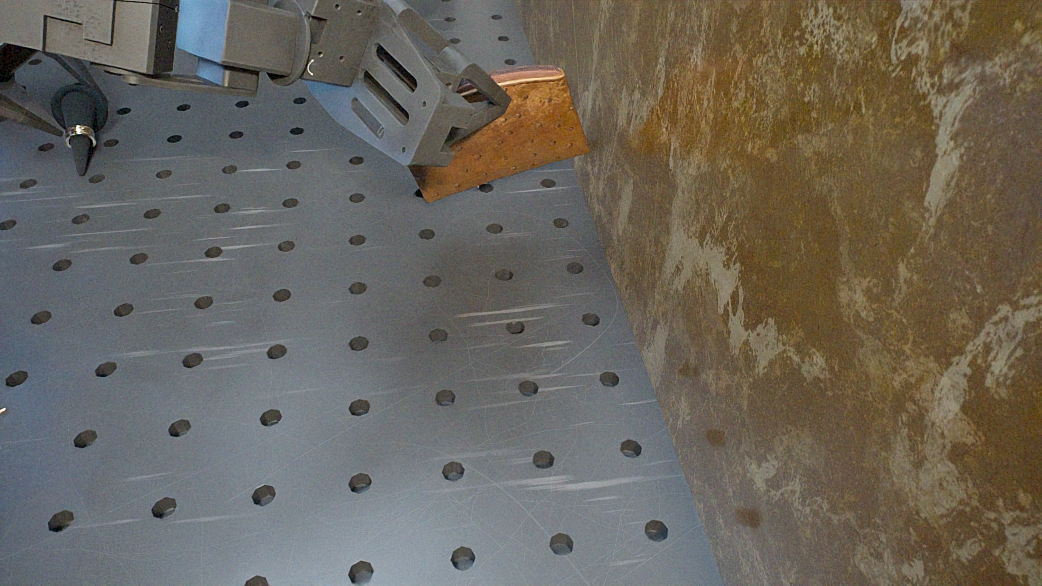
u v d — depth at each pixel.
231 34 0.315
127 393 0.443
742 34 0.294
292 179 0.597
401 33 0.340
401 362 0.466
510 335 0.484
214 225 0.555
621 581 0.370
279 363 0.463
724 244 0.330
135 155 0.615
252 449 0.418
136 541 0.378
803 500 0.280
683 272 0.385
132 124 0.647
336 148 0.630
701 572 0.374
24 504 0.391
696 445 0.390
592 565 0.375
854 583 0.251
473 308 0.501
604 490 0.406
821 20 0.238
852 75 0.225
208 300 0.505
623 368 0.467
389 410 0.440
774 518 0.306
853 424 0.242
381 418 0.435
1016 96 0.165
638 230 0.456
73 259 0.524
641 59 0.419
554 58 0.654
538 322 0.493
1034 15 0.159
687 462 0.407
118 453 0.414
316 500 0.397
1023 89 0.163
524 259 0.537
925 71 0.193
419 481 0.407
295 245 0.541
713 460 0.368
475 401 0.446
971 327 0.186
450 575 0.370
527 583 0.368
